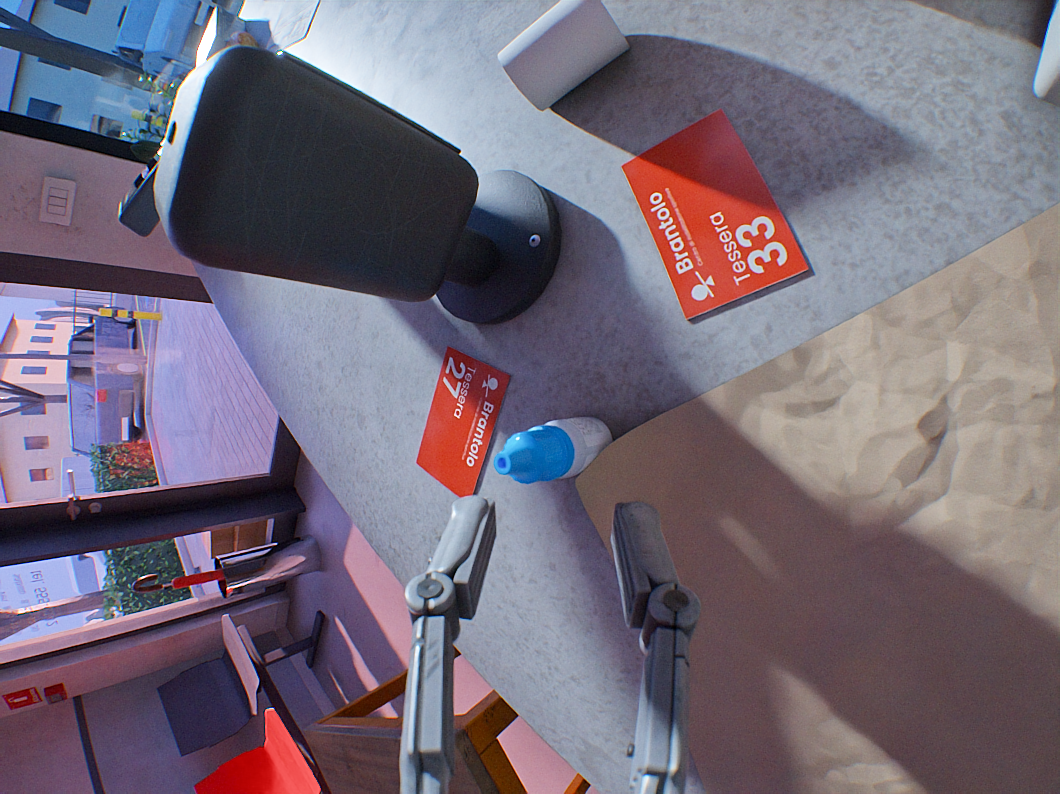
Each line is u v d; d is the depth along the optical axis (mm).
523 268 203
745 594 150
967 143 98
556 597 206
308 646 1879
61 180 679
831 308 133
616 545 112
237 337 507
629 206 181
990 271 98
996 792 79
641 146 176
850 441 129
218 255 95
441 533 258
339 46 365
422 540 269
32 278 813
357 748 347
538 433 150
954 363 107
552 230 195
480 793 242
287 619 2207
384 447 293
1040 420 88
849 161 125
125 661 1422
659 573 90
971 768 87
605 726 186
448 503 253
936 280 109
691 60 158
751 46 142
